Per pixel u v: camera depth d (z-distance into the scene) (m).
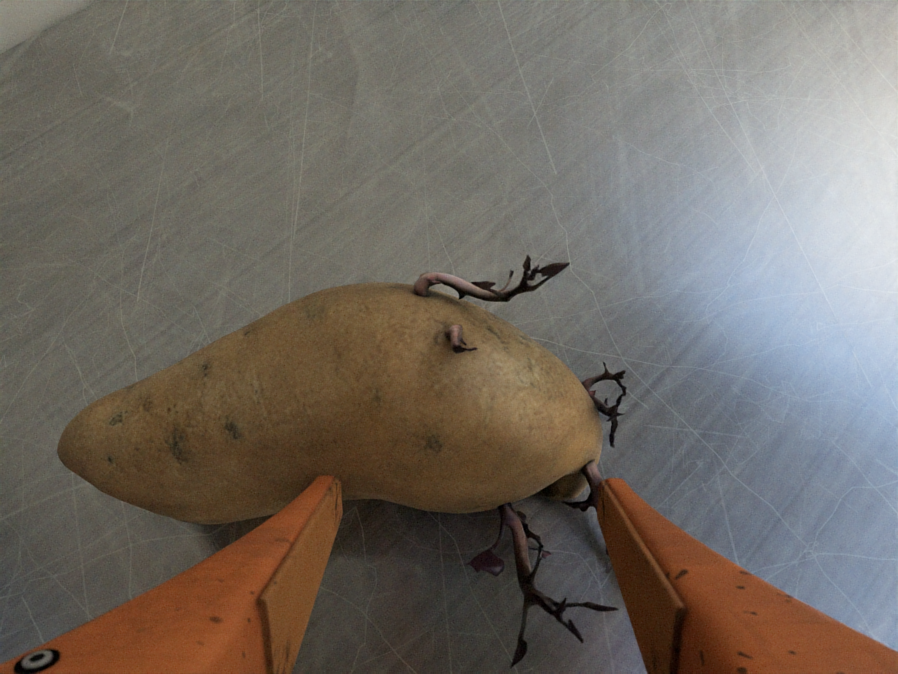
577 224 0.195
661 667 0.079
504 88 0.232
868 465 0.150
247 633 0.073
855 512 0.144
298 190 0.214
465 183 0.209
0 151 0.238
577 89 0.228
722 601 0.073
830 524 0.143
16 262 0.208
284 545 0.090
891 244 0.181
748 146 0.206
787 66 0.224
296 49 0.255
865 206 0.189
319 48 0.254
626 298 0.180
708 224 0.191
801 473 0.150
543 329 0.177
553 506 0.151
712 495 0.149
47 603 0.150
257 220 0.208
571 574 0.143
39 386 0.182
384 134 0.224
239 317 0.188
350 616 0.142
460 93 0.232
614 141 0.212
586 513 0.150
